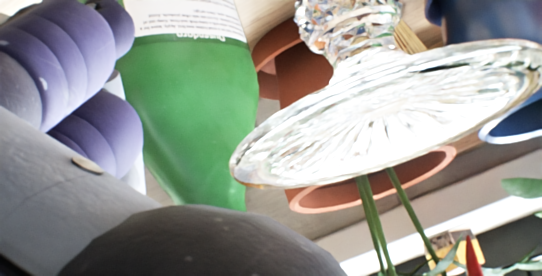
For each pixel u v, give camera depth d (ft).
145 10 1.248
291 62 1.840
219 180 1.229
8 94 0.334
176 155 1.220
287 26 1.794
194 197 1.229
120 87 0.787
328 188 1.997
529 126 1.880
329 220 2.392
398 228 2.198
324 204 1.971
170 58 1.233
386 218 2.218
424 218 2.166
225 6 1.353
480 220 2.231
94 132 0.424
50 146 0.172
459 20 1.699
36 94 0.348
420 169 1.961
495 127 1.837
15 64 0.344
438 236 2.240
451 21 1.729
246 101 1.308
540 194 1.556
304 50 1.822
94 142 0.421
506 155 2.161
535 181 1.531
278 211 2.479
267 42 1.820
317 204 1.956
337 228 2.377
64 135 0.417
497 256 2.468
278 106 2.522
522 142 2.144
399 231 2.196
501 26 1.617
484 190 2.096
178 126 1.221
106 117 0.433
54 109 0.360
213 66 1.273
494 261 2.470
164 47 1.237
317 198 1.966
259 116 2.551
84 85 0.377
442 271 1.757
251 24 1.777
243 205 1.252
